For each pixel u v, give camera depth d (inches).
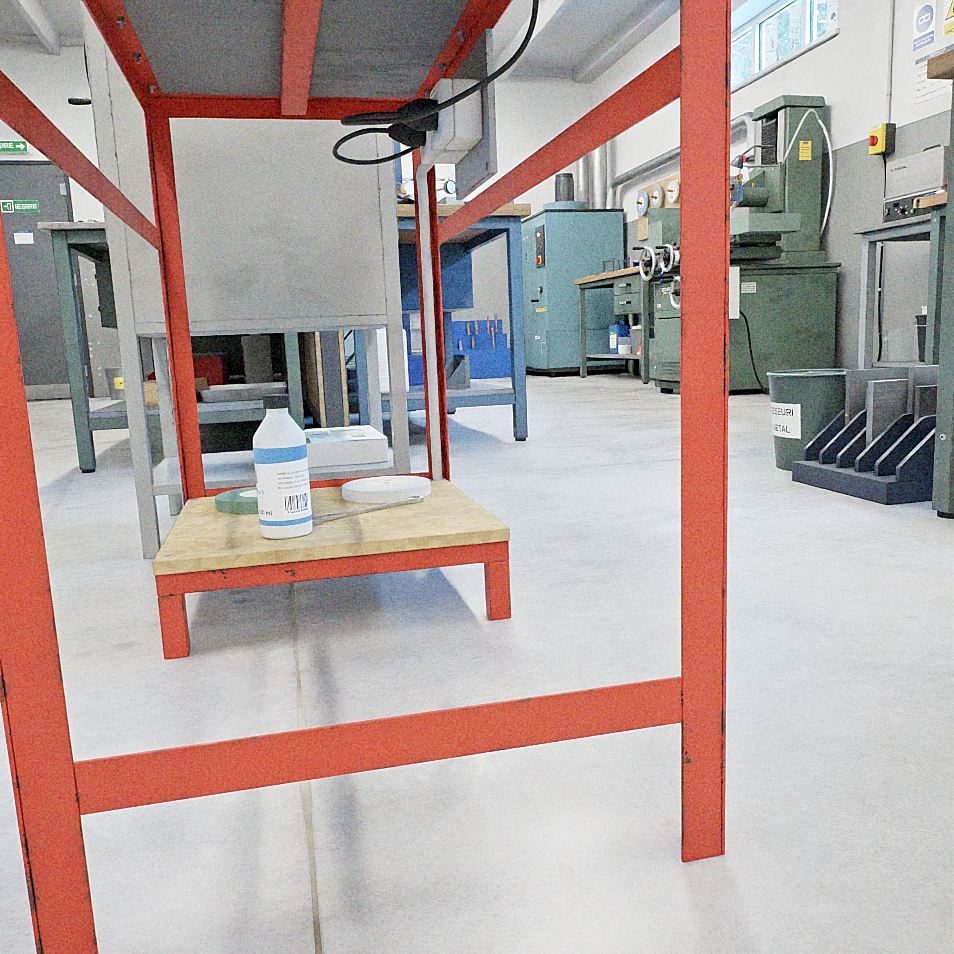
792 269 186.59
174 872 25.01
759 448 106.40
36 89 283.15
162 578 41.63
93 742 33.62
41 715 19.67
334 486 60.50
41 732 19.73
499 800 28.14
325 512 51.28
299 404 115.01
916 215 141.19
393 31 44.19
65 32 277.44
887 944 20.89
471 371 317.05
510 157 322.68
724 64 21.06
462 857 25.13
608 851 25.12
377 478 58.29
